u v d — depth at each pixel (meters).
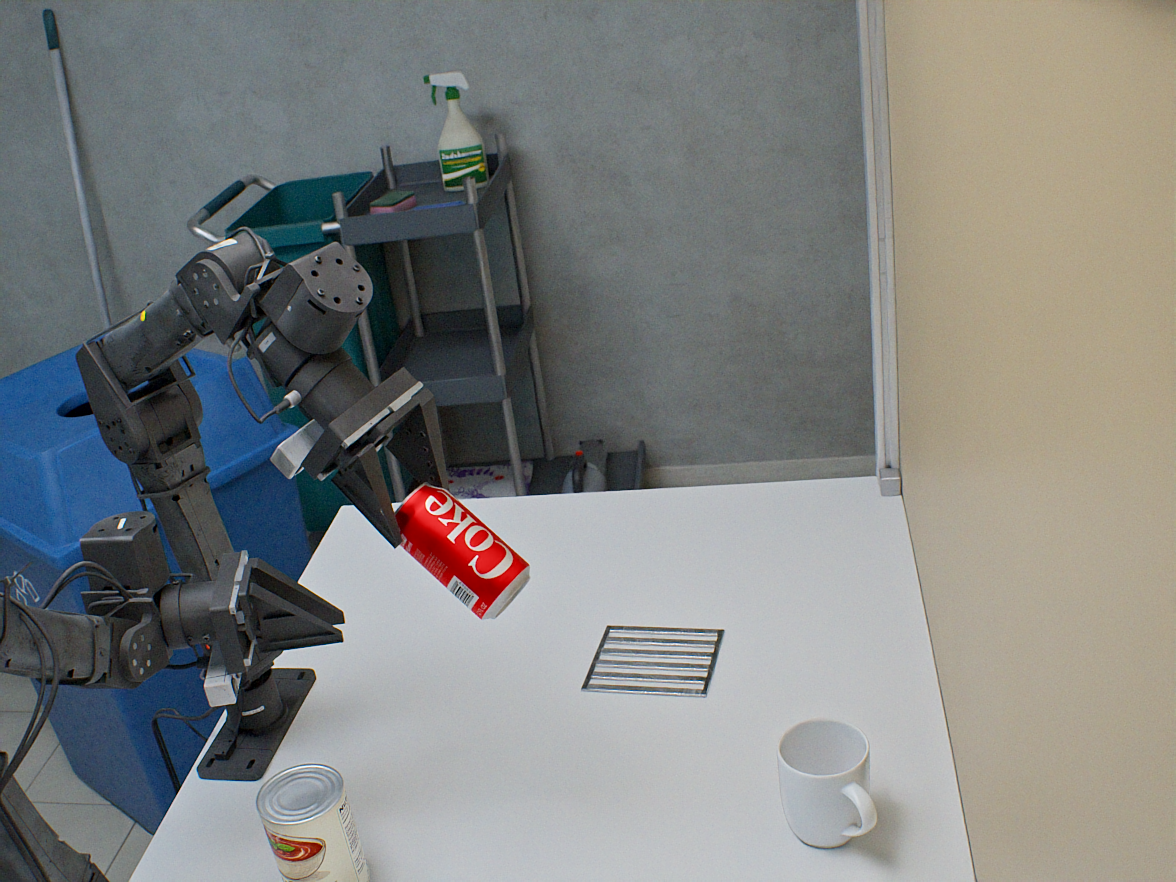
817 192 2.961
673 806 1.181
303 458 1.068
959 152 0.923
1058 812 0.680
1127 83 0.463
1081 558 0.602
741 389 3.212
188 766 2.239
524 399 3.297
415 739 1.321
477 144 2.822
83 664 0.985
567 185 3.027
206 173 3.117
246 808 1.248
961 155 0.914
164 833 1.226
